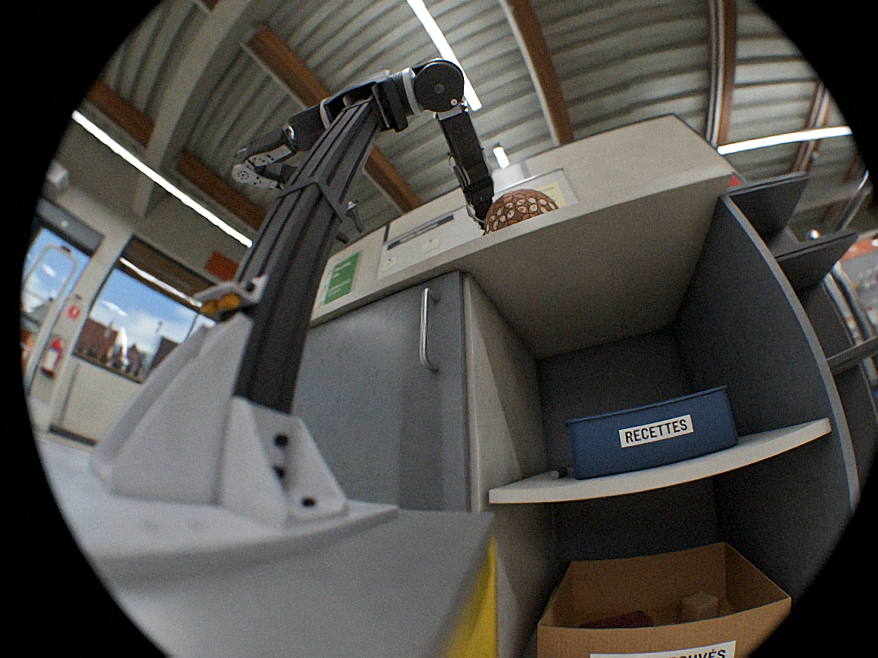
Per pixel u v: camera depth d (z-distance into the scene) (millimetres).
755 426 306
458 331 426
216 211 3259
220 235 3596
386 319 524
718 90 1589
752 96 1649
